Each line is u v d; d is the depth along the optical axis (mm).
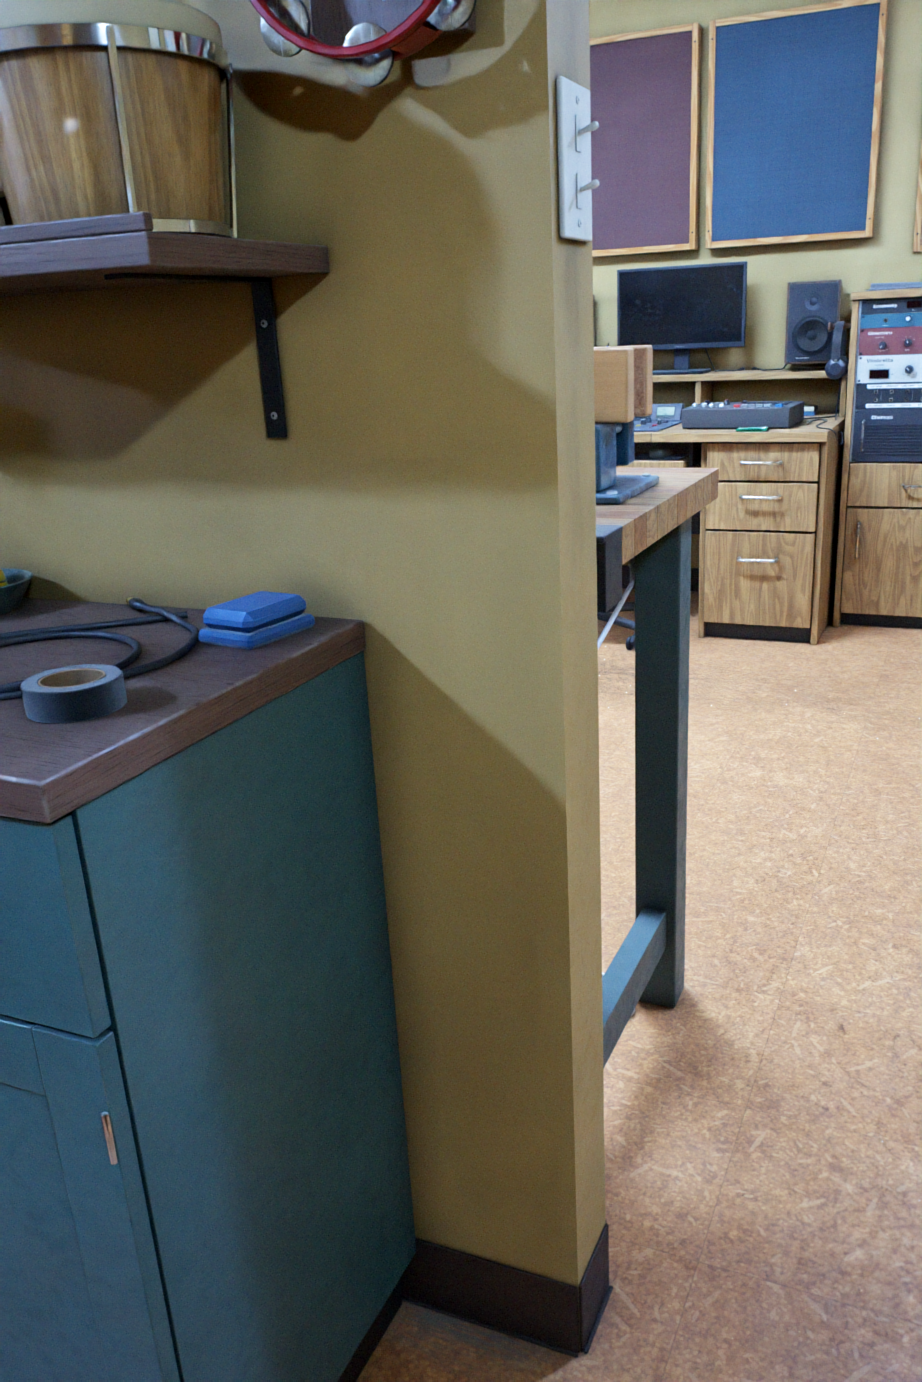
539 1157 1189
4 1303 950
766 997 1901
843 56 3840
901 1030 1798
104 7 757
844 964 1986
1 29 758
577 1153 1177
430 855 1113
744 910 2182
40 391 1114
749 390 4374
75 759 729
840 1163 1524
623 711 3320
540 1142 1182
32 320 1089
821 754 2928
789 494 3730
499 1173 1220
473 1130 1214
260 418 1024
